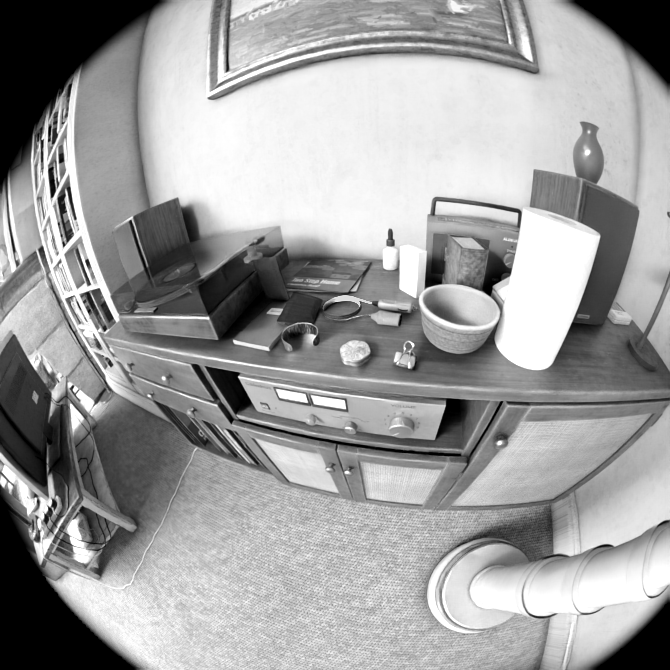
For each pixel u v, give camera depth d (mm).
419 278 504
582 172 301
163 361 475
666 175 178
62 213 362
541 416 343
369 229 682
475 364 369
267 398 525
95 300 679
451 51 279
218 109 451
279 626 449
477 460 463
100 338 857
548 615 181
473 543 644
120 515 568
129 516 662
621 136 254
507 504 691
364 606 546
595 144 237
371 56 341
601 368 329
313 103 453
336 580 634
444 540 736
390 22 243
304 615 505
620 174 340
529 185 491
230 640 339
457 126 444
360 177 587
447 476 535
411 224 650
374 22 248
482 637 362
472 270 402
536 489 583
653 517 197
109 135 319
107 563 371
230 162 581
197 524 748
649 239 346
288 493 924
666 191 206
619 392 281
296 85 414
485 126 423
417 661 326
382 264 682
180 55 250
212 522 772
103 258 527
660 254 310
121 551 481
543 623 314
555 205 362
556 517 663
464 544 657
